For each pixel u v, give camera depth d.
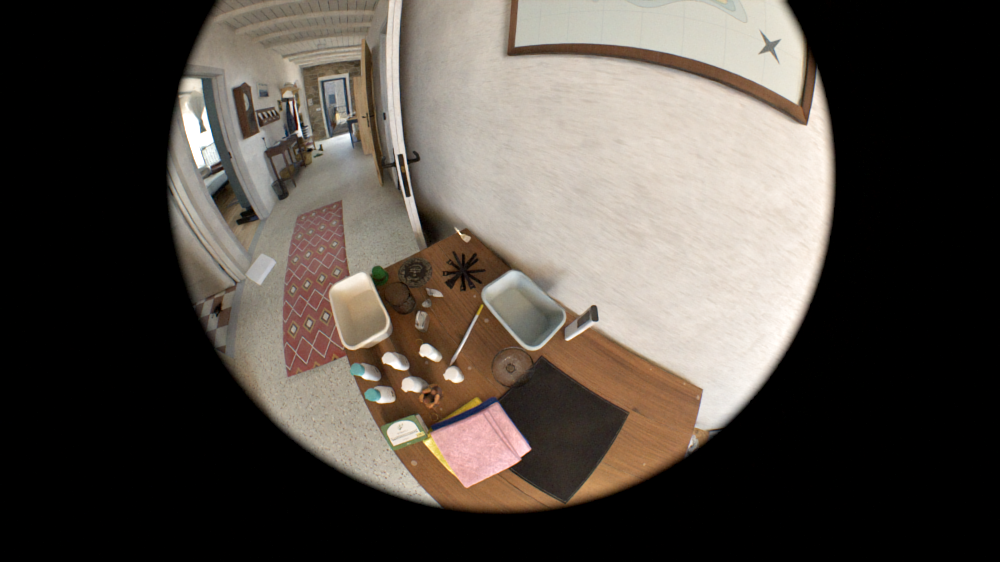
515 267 0.590
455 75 0.529
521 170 0.440
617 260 0.302
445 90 0.599
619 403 0.156
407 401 0.169
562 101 0.309
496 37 0.364
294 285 0.711
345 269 1.048
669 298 0.216
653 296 0.244
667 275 0.221
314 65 3.162
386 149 2.160
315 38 1.590
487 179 0.557
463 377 0.241
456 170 0.696
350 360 0.206
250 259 0.588
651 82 0.186
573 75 0.275
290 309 0.539
